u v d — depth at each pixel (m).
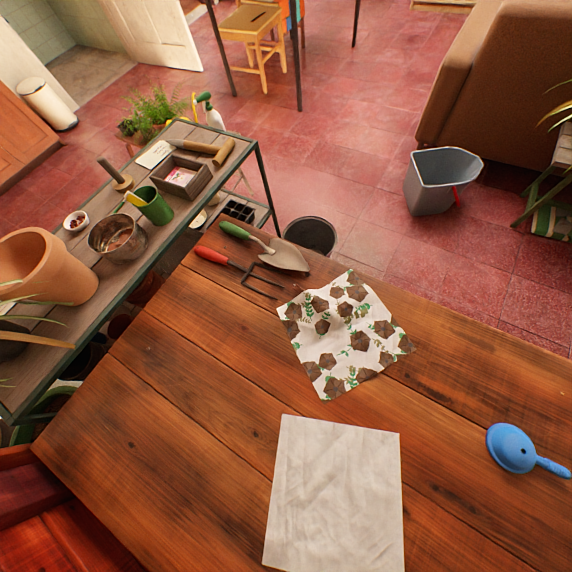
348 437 0.459
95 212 0.752
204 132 0.859
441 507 0.409
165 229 0.689
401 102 2.009
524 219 1.343
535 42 1.016
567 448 0.417
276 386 0.513
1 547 0.407
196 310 0.608
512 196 1.508
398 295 0.564
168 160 0.746
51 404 0.950
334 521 0.412
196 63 2.538
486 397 0.461
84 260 0.676
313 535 0.407
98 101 2.598
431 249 1.421
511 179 1.562
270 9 2.003
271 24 1.995
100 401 0.542
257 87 2.354
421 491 0.416
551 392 0.453
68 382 1.086
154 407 0.523
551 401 0.447
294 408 0.491
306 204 1.672
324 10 2.878
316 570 0.390
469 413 0.454
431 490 0.415
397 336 0.525
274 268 0.633
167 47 2.529
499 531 0.385
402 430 0.455
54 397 0.934
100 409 0.535
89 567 0.453
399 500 0.414
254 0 2.118
